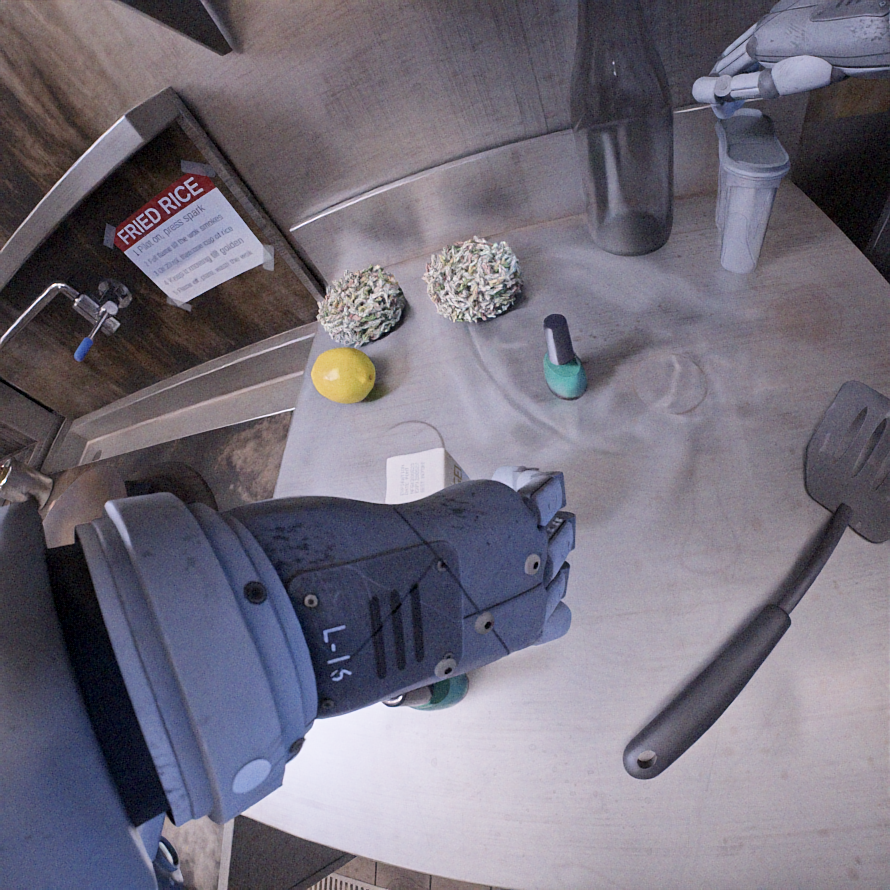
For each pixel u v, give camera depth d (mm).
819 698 157
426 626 88
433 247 479
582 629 230
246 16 261
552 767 194
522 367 346
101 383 727
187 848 267
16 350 626
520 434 315
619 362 313
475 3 259
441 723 229
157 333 605
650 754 179
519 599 106
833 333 249
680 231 359
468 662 98
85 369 686
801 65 144
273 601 64
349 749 237
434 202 425
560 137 349
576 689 213
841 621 170
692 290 320
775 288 288
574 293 367
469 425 336
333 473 364
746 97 183
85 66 272
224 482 492
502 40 285
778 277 292
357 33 282
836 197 358
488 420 332
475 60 303
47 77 271
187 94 315
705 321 300
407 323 430
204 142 349
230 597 55
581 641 226
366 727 242
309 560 78
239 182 401
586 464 283
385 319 429
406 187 409
